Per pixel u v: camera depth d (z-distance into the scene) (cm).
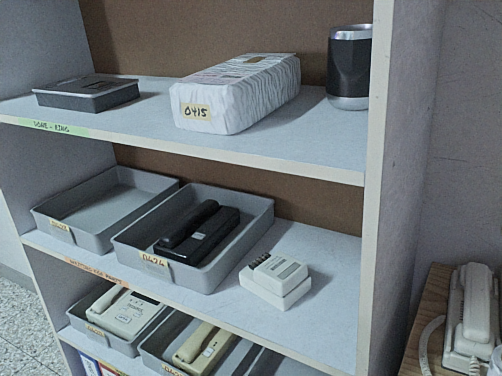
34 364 160.9
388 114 40.9
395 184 50.5
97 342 108.7
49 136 101.6
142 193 113.5
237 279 78.4
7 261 204.0
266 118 63.2
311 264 80.5
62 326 114.4
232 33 83.1
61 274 111.3
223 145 54.5
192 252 80.7
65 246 93.6
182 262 80.7
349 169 44.9
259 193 97.0
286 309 69.9
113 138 64.2
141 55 98.6
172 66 95.0
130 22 96.2
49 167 103.0
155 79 95.9
